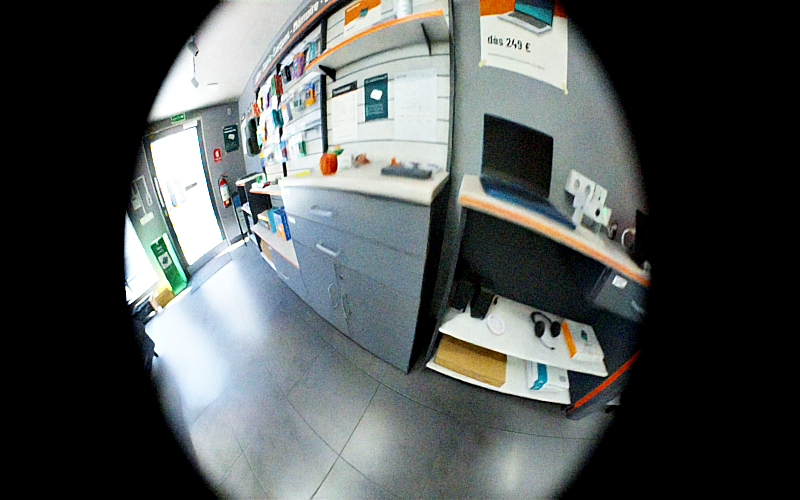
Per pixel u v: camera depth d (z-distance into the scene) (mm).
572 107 228
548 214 270
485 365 676
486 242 677
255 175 1398
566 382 399
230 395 512
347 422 617
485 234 665
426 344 1003
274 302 1208
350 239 561
